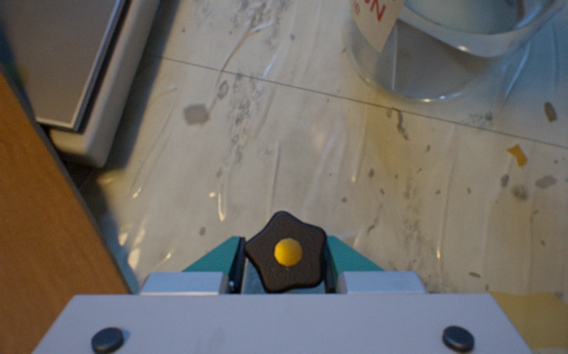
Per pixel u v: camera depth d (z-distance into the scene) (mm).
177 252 175
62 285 159
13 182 157
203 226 179
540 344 171
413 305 95
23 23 169
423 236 183
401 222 184
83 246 159
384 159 192
